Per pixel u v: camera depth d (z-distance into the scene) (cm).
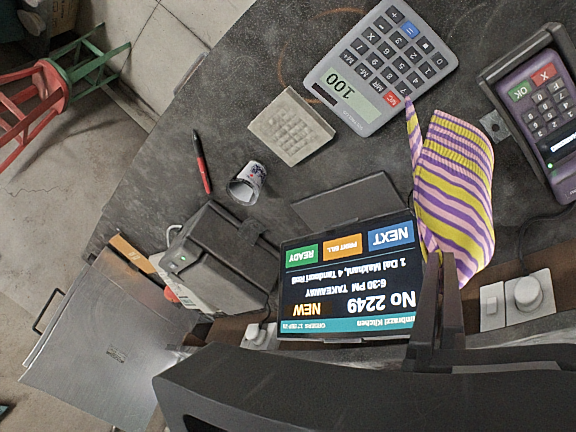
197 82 38.7
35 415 83.5
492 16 21.7
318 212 49.4
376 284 37.6
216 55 35.0
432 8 23.8
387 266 37.4
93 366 73.7
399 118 34.3
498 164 33.5
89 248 105.1
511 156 32.0
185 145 48.3
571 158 24.6
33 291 99.0
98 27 124.6
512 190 35.2
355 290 39.3
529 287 32.6
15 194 103.4
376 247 39.3
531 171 32.0
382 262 38.0
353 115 33.8
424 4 23.8
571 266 33.5
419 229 13.9
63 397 62.9
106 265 89.2
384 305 35.8
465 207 13.7
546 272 34.2
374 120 33.5
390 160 38.9
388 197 42.7
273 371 5.2
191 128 45.2
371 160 39.9
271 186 49.2
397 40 26.3
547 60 19.6
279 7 28.6
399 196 42.1
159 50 135.6
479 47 24.8
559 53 20.0
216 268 50.8
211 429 5.5
